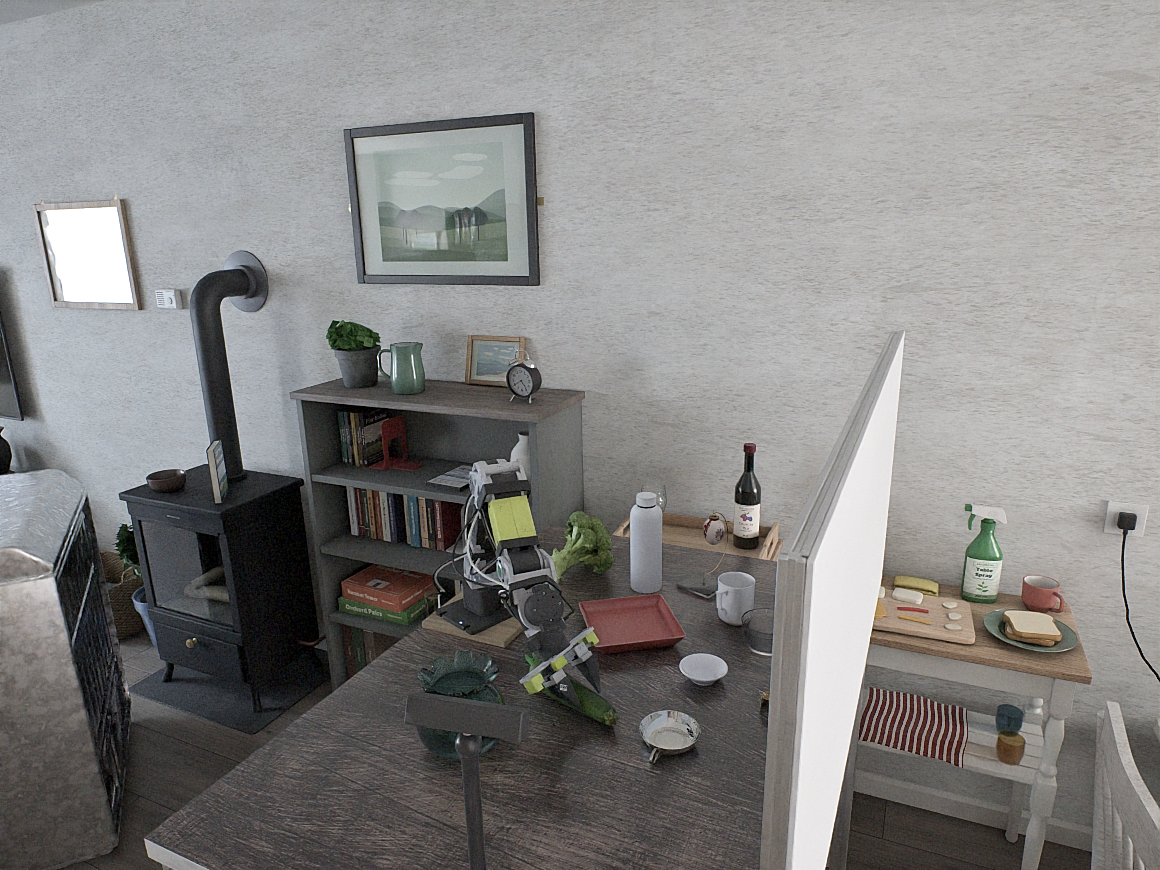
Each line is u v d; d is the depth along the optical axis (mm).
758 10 1917
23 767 1978
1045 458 1906
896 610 1892
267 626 2797
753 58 1950
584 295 2313
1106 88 1668
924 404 1993
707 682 1329
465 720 750
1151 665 1924
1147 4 1602
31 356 3554
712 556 1867
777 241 2041
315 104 2539
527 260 2352
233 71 2645
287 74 2555
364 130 2462
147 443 3357
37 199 3252
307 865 982
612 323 2298
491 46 2233
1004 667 1711
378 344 2685
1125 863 1204
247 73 2623
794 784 578
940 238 1879
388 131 2426
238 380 3020
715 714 1269
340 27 2425
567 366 2398
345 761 1175
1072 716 2035
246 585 2685
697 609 1615
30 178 3237
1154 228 1696
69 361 3442
